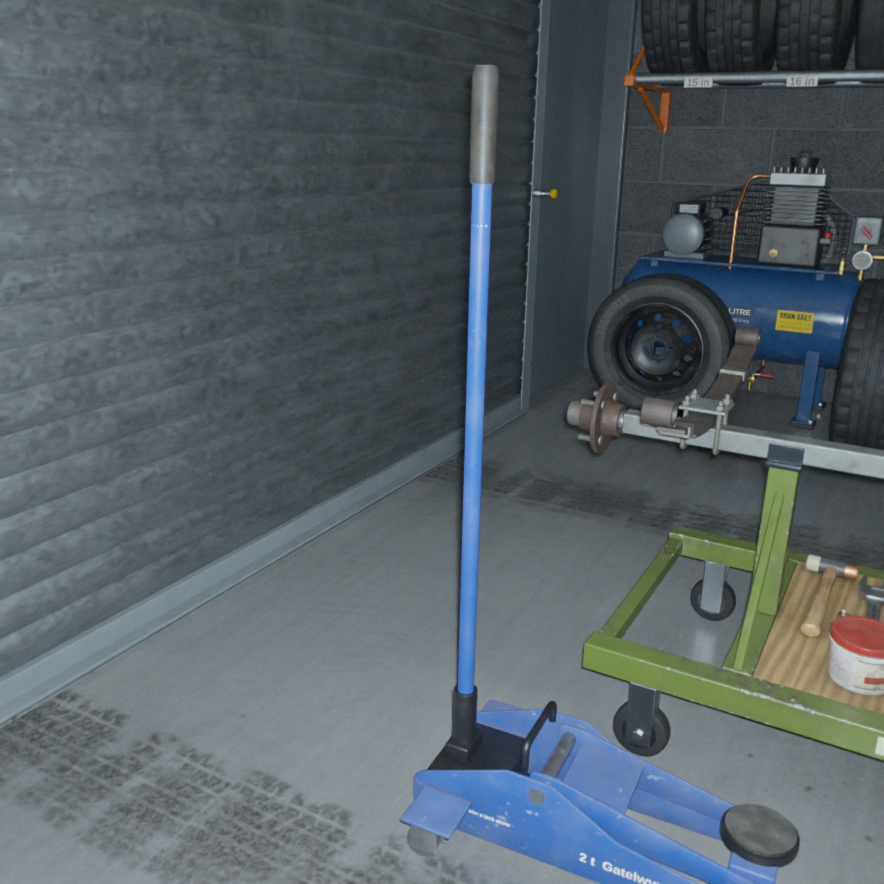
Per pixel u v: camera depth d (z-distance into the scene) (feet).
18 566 5.247
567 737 4.471
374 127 7.650
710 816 4.282
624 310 11.154
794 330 10.909
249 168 6.420
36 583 5.424
